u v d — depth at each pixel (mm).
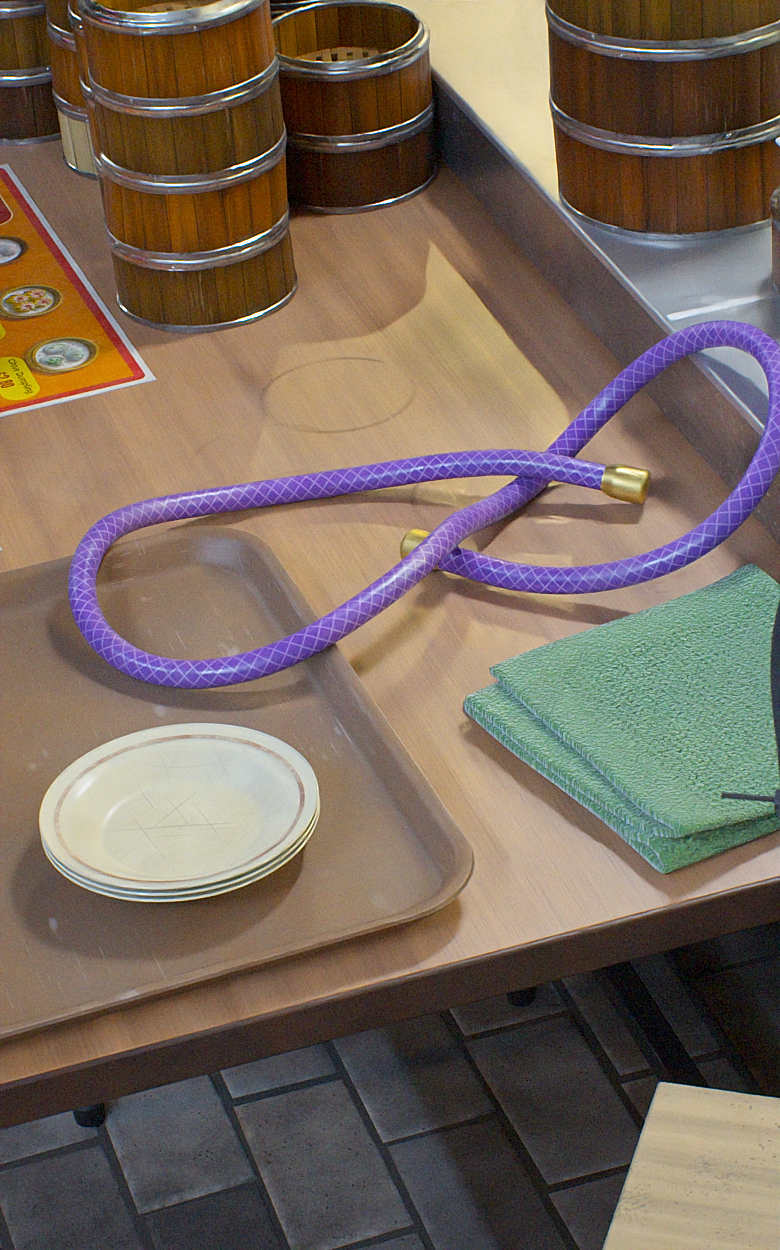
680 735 1708
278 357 2167
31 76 2484
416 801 1680
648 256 2073
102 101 2144
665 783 1668
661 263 2063
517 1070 2687
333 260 2290
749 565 1838
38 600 1907
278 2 2400
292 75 2306
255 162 2158
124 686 1823
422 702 1791
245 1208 2571
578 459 1952
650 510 1952
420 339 2173
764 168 2076
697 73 2027
